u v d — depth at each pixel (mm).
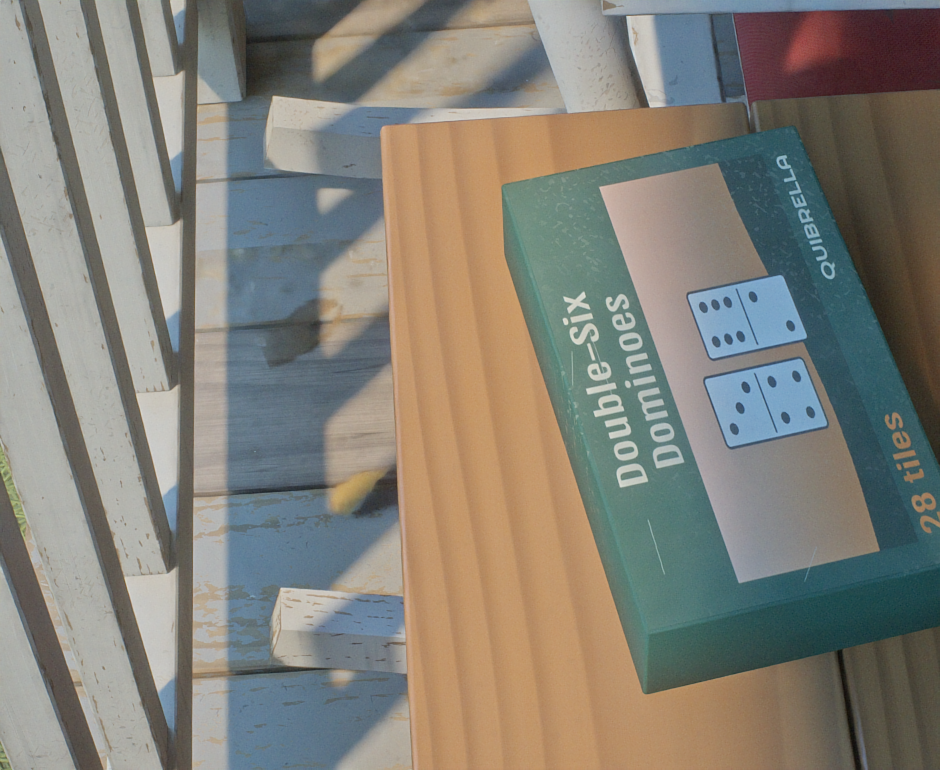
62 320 1270
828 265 895
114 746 1363
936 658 846
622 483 843
